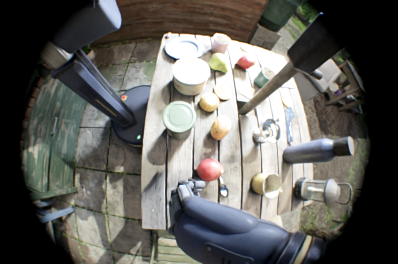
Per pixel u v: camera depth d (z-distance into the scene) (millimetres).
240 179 403
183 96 450
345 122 1628
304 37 142
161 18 1131
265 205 388
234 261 58
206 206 90
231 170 407
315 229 894
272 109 486
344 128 1576
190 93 441
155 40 1436
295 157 370
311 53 143
